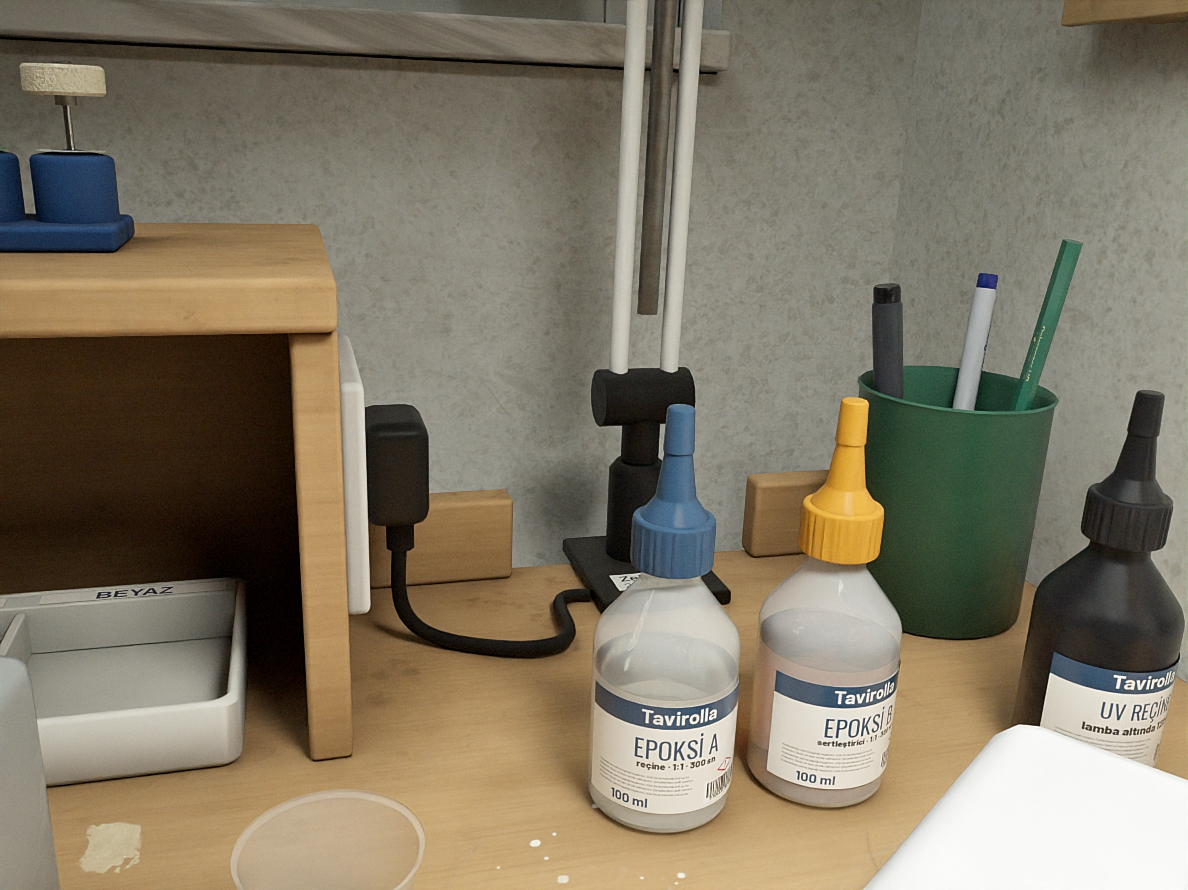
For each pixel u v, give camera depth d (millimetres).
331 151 531
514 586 482
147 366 426
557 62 529
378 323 563
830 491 319
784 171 599
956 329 575
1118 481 330
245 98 513
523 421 602
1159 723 338
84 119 498
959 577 437
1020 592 456
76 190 330
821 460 663
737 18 566
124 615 404
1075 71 479
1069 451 495
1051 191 498
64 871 294
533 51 522
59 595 403
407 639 430
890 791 343
